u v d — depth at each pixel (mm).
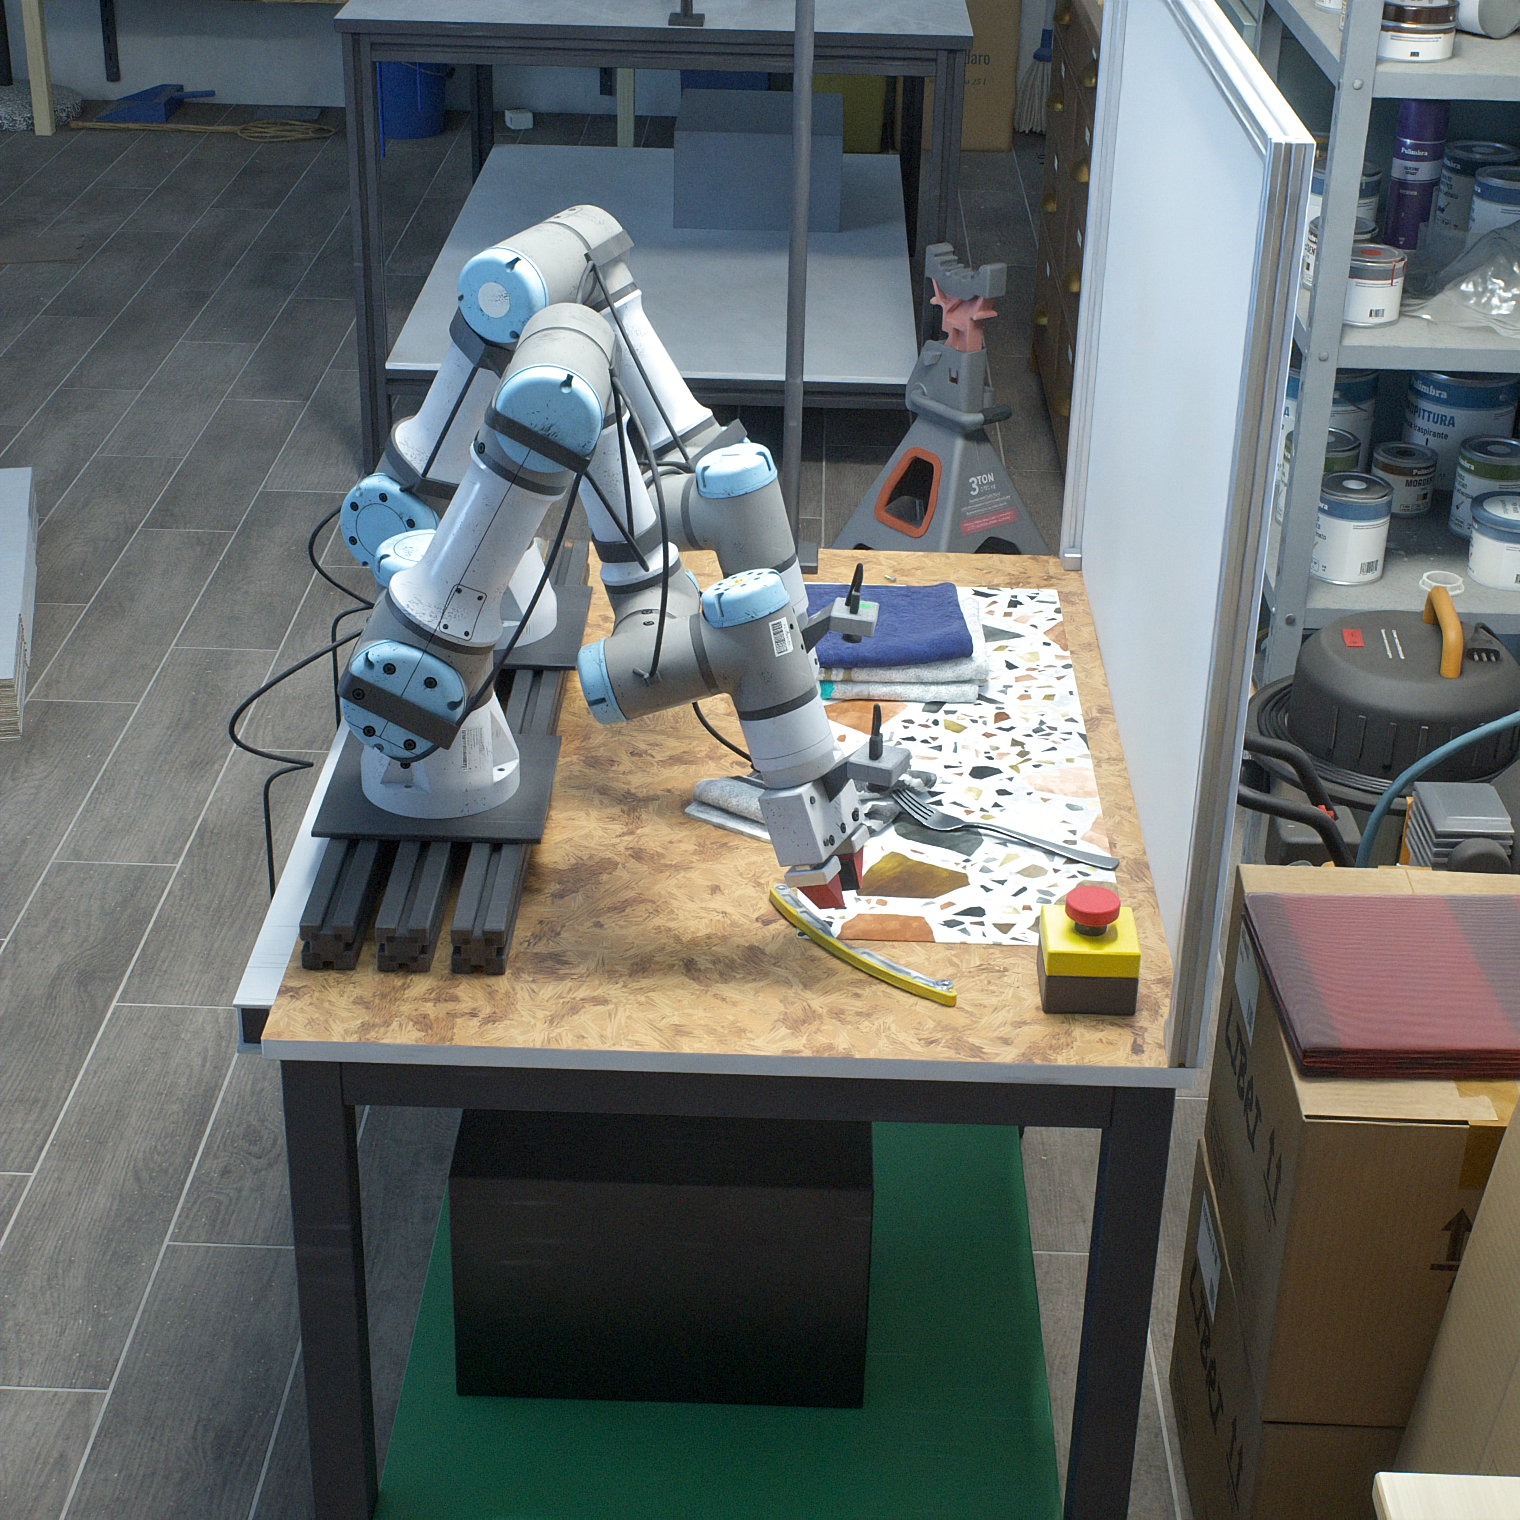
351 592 2337
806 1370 2162
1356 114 2897
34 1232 2746
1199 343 1896
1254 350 1574
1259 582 1644
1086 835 2117
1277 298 1559
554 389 1750
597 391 1778
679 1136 2136
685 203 5469
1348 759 2901
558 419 1759
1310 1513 2116
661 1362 2162
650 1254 2111
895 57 4372
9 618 3924
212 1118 2941
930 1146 2524
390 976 1900
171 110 7309
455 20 4362
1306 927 2137
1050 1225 2795
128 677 3984
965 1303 2310
